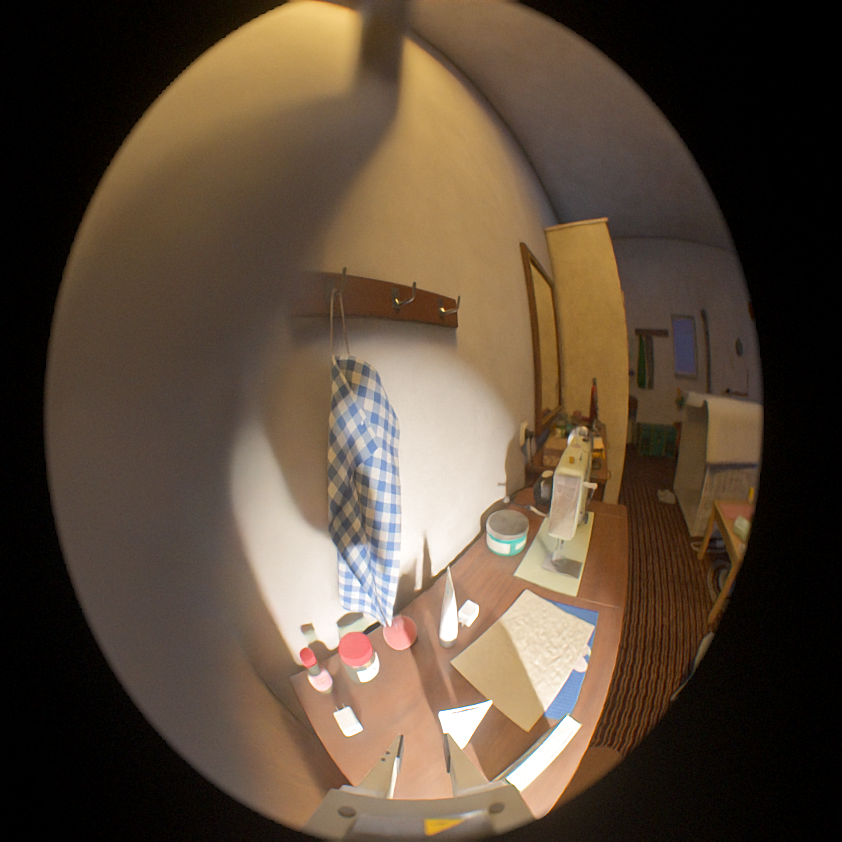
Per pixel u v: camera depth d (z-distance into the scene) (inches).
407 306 16.47
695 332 52.07
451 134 21.35
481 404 25.15
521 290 34.71
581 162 48.01
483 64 22.03
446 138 20.51
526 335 35.78
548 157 54.60
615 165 36.88
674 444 67.05
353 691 9.90
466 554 23.27
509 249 31.78
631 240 79.64
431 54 18.21
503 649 11.68
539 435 39.64
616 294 43.15
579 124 29.49
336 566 14.00
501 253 29.34
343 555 10.98
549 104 28.19
